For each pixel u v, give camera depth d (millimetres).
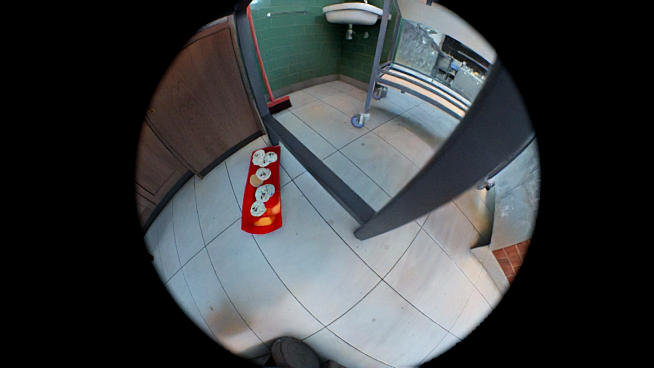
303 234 491
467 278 351
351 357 201
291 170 644
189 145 402
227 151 641
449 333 188
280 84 983
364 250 470
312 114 911
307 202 563
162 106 168
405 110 1076
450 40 1635
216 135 514
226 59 293
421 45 880
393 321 299
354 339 260
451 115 459
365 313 330
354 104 1028
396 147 776
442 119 1119
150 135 178
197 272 304
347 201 341
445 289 347
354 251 467
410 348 195
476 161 62
